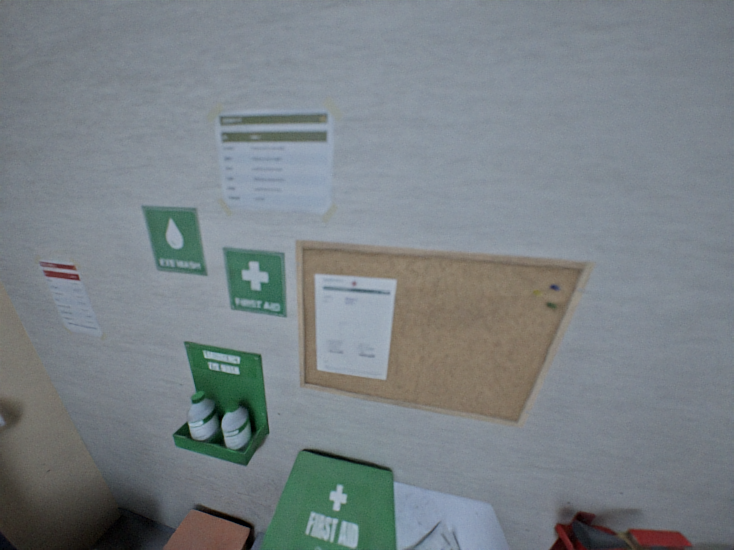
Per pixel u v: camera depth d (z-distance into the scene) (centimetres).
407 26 27.9
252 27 31.1
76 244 51.2
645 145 27.1
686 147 26.3
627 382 37.1
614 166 28.4
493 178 31.5
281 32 30.7
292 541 37.8
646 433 39.3
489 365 39.7
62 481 79.0
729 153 25.7
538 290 34.1
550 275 33.1
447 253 34.5
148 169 41.4
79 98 39.5
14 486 67.1
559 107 27.6
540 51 26.3
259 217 40.2
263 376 52.9
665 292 31.8
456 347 39.8
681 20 23.0
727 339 32.0
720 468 38.7
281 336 48.1
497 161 30.8
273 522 40.3
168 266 47.7
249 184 38.5
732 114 24.5
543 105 27.9
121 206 45.3
